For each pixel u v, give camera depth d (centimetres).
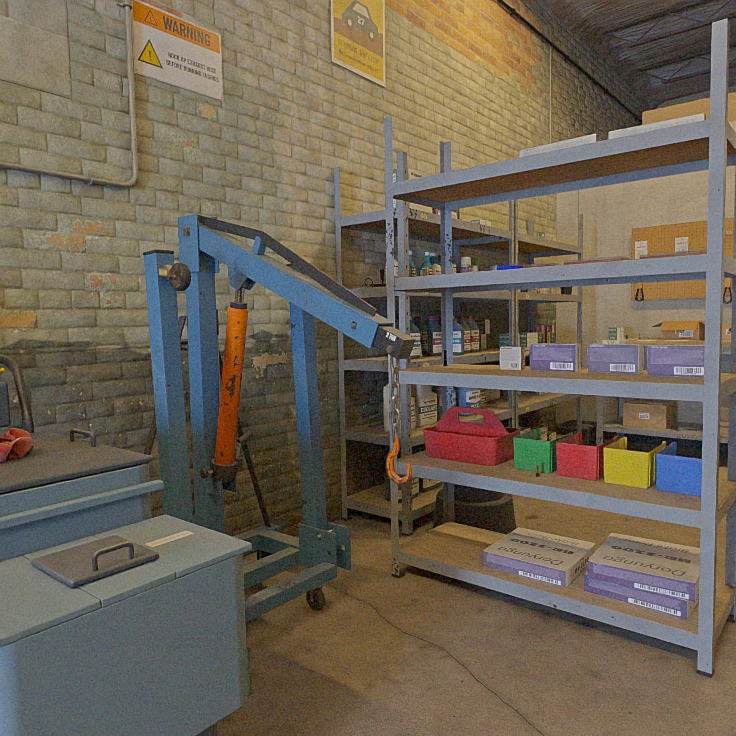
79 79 215.7
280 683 181.6
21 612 95.5
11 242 200.4
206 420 226.4
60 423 215.0
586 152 192.8
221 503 233.0
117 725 102.3
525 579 222.9
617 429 468.5
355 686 179.4
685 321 458.3
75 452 148.1
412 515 305.7
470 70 424.7
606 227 522.2
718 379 173.5
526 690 175.8
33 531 122.2
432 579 252.4
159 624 107.9
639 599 200.2
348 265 331.0
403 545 259.1
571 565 219.8
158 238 241.9
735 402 209.9
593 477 215.1
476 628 211.6
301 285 187.4
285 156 293.3
